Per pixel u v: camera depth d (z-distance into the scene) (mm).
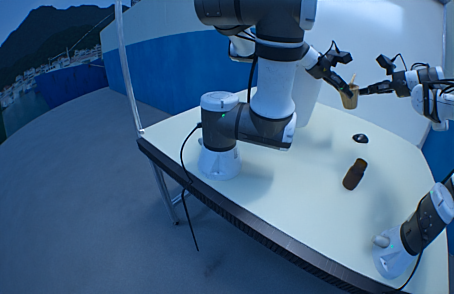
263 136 322
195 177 443
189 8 1369
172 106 2426
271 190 404
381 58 267
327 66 385
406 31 372
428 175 405
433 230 100
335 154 533
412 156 531
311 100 610
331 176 442
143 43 2182
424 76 172
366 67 696
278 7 151
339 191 393
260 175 449
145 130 648
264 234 311
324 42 795
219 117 342
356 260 236
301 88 566
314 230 308
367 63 680
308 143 587
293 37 179
